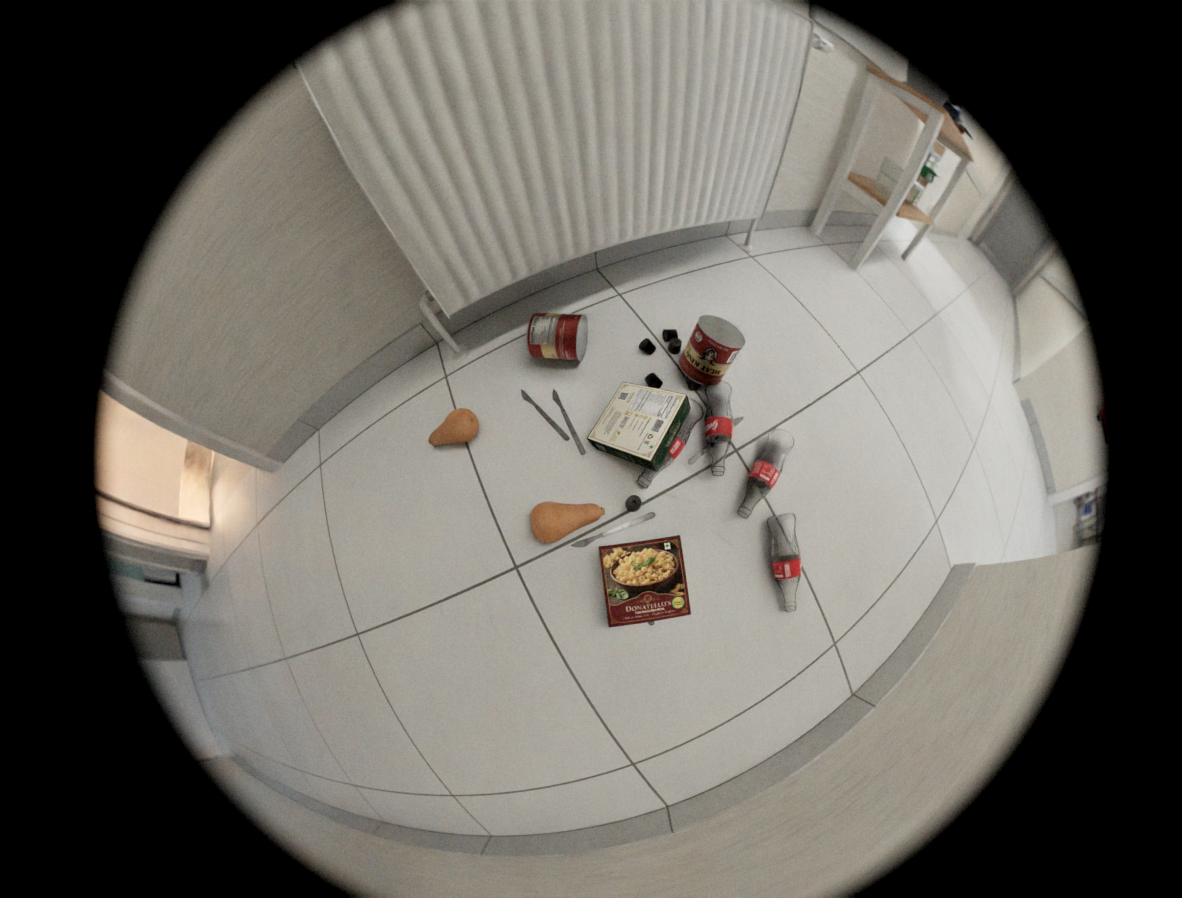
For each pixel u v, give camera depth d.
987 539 0.372
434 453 0.548
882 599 0.400
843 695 0.350
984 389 0.511
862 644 0.379
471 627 0.450
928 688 0.200
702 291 0.628
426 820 0.276
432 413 0.575
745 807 0.234
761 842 0.137
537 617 0.452
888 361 0.554
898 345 0.569
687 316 0.606
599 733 0.382
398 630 0.448
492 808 0.314
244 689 0.333
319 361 0.459
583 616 0.449
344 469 0.555
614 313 0.618
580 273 0.656
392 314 0.496
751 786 0.276
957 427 0.484
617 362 0.579
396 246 0.374
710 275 0.646
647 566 0.431
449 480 0.530
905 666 0.292
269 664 0.394
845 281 0.644
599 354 0.587
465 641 0.442
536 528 0.438
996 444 0.446
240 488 0.577
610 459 0.522
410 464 0.545
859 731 0.249
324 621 0.450
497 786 0.339
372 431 0.577
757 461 0.471
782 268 0.655
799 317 0.598
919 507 0.442
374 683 0.410
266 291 0.248
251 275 0.199
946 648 0.233
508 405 0.566
